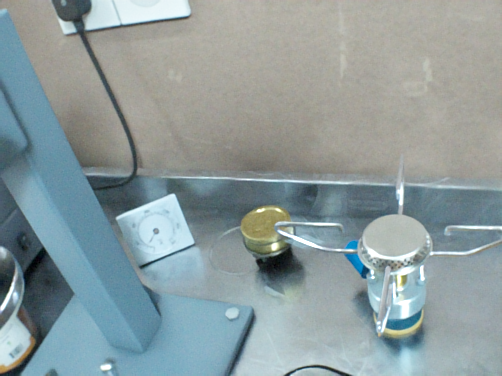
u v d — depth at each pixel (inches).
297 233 23.08
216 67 22.03
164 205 23.07
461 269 19.35
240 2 19.66
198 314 20.09
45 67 25.23
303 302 20.02
